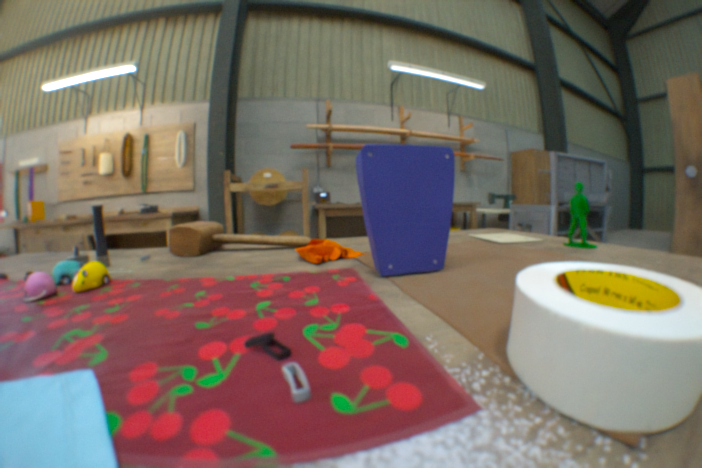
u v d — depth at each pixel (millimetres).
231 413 92
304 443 81
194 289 261
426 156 312
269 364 136
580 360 76
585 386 73
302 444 80
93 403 69
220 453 69
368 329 184
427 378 123
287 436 84
